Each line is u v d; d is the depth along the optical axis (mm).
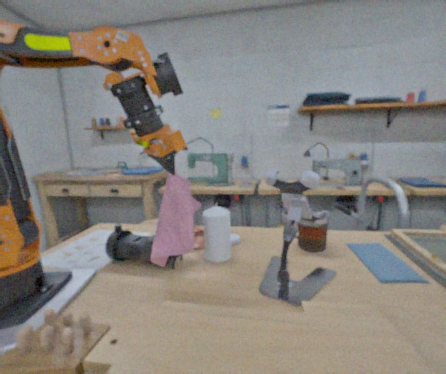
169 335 320
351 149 2435
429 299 459
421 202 2420
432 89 2209
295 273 564
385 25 2170
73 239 807
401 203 1042
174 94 443
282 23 2305
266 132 2540
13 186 444
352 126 2390
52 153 2731
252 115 2529
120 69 441
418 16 2132
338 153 2464
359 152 2428
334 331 315
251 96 2493
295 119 2466
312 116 2430
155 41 2542
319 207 2608
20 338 331
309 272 566
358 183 2144
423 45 2159
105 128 2651
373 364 269
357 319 350
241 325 334
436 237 694
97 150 2919
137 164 2868
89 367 286
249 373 263
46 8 2302
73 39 385
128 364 278
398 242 689
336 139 2440
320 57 2311
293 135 2501
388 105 2034
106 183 2345
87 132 2893
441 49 2151
